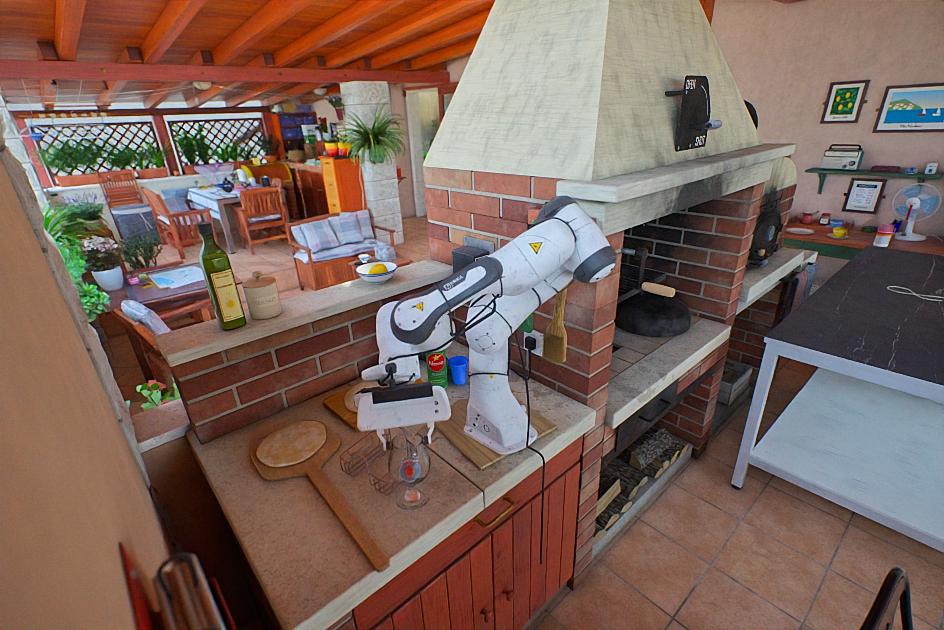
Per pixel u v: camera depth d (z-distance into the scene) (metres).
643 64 1.371
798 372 3.176
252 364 1.375
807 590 1.783
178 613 0.409
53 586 0.209
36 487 0.244
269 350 1.401
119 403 1.364
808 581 1.815
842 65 3.605
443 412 0.996
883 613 0.878
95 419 0.671
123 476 0.741
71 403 0.497
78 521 0.307
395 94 7.583
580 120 1.255
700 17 1.613
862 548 1.938
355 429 1.367
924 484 1.938
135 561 0.493
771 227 2.318
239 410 1.389
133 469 1.041
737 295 2.113
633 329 2.047
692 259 2.131
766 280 2.228
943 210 3.440
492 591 1.387
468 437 1.311
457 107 1.634
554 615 1.729
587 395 1.431
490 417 1.264
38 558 0.204
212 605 0.412
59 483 0.298
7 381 0.274
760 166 1.805
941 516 1.792
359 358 1.625
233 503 1.135
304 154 8.374
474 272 0.923
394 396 0.935
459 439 1.305
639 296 2.134
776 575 1.842
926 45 3.262
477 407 1.292
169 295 3.767
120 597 0.343
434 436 1.335
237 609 1.720
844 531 2.015
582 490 1.601
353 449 1.298
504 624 1.502
